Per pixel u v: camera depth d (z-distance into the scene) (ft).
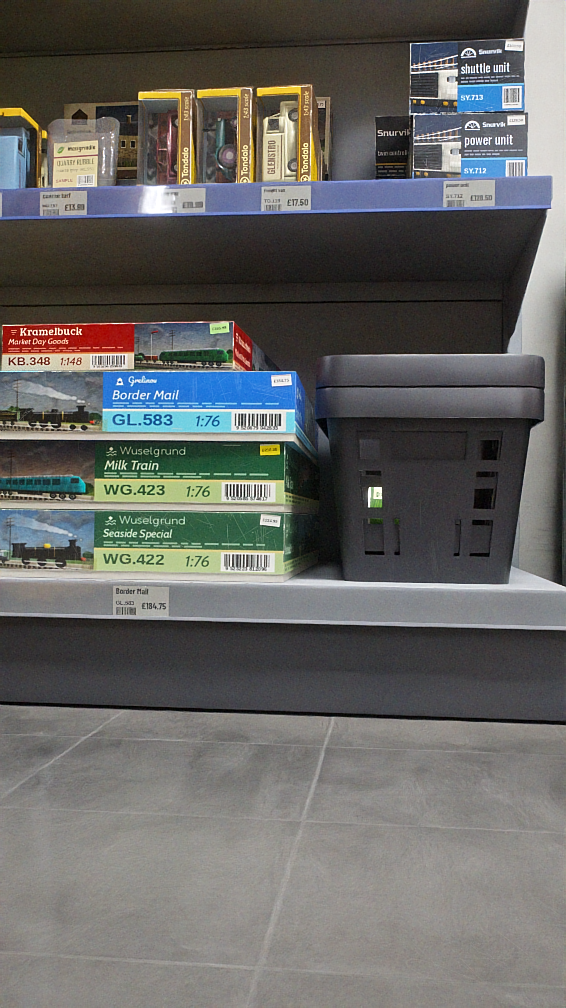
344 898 1.777
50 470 3.541
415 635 3.377
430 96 3.990
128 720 3.303
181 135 4.101
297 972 1.485
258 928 1.642
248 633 3.440
